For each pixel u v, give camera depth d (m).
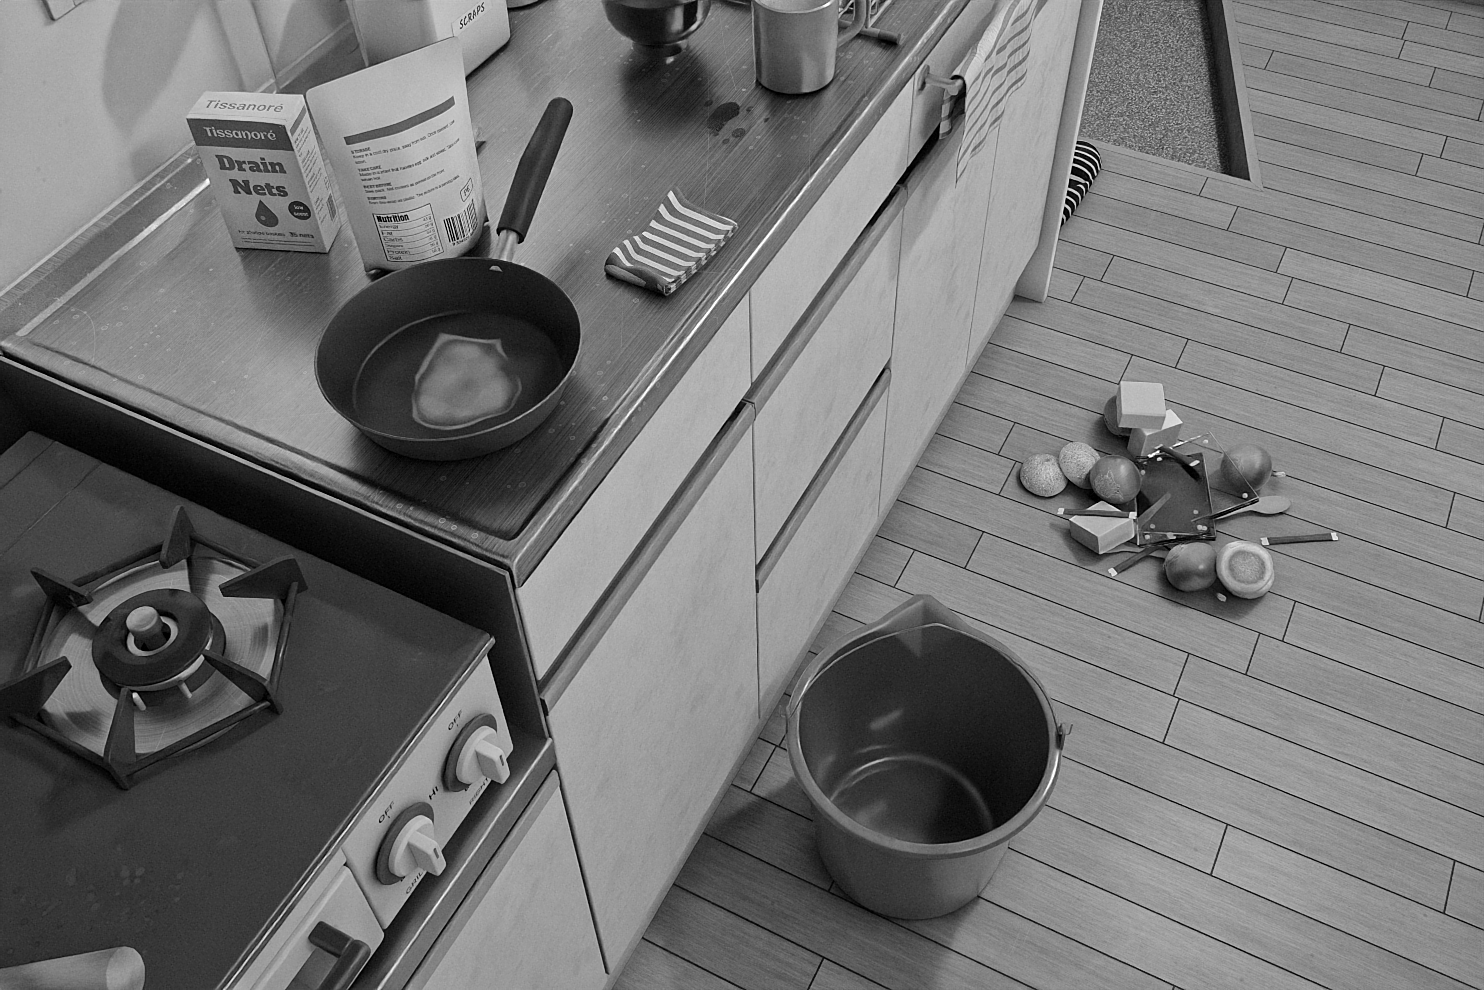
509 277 1.106
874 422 1.716
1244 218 2.506
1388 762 1.789
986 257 1.966
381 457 1.029
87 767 0.913
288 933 0.873
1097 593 1.973
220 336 1.118
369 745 0.919
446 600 1.022
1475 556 2.000
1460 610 1.940
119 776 0.885
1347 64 2.815
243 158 1.116
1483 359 2.259
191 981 0.818
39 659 0.965
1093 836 1.732
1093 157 2.585
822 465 1.621
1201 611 1.950
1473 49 2.839
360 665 0.960
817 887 1.697
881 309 1.569
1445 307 2.342
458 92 1.099
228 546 1.031
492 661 1.059
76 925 0.842
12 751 0.922
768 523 1.461
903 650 1.664
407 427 1.043
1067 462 2.070
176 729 0.927
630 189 1.231
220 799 0.895
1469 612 1.938
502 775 1.003
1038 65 1.850
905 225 1.540
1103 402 2.216
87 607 0.994
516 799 1.091
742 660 1.550
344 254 1.182
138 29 1.146
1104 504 2.034
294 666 0.961
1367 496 2.078
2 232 1.096
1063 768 1.794
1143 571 1.997
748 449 1.321
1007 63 1.536
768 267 1.203
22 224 1.110
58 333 1.125
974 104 1.448
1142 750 1.808
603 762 1.256
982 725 1.703
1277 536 2.032
